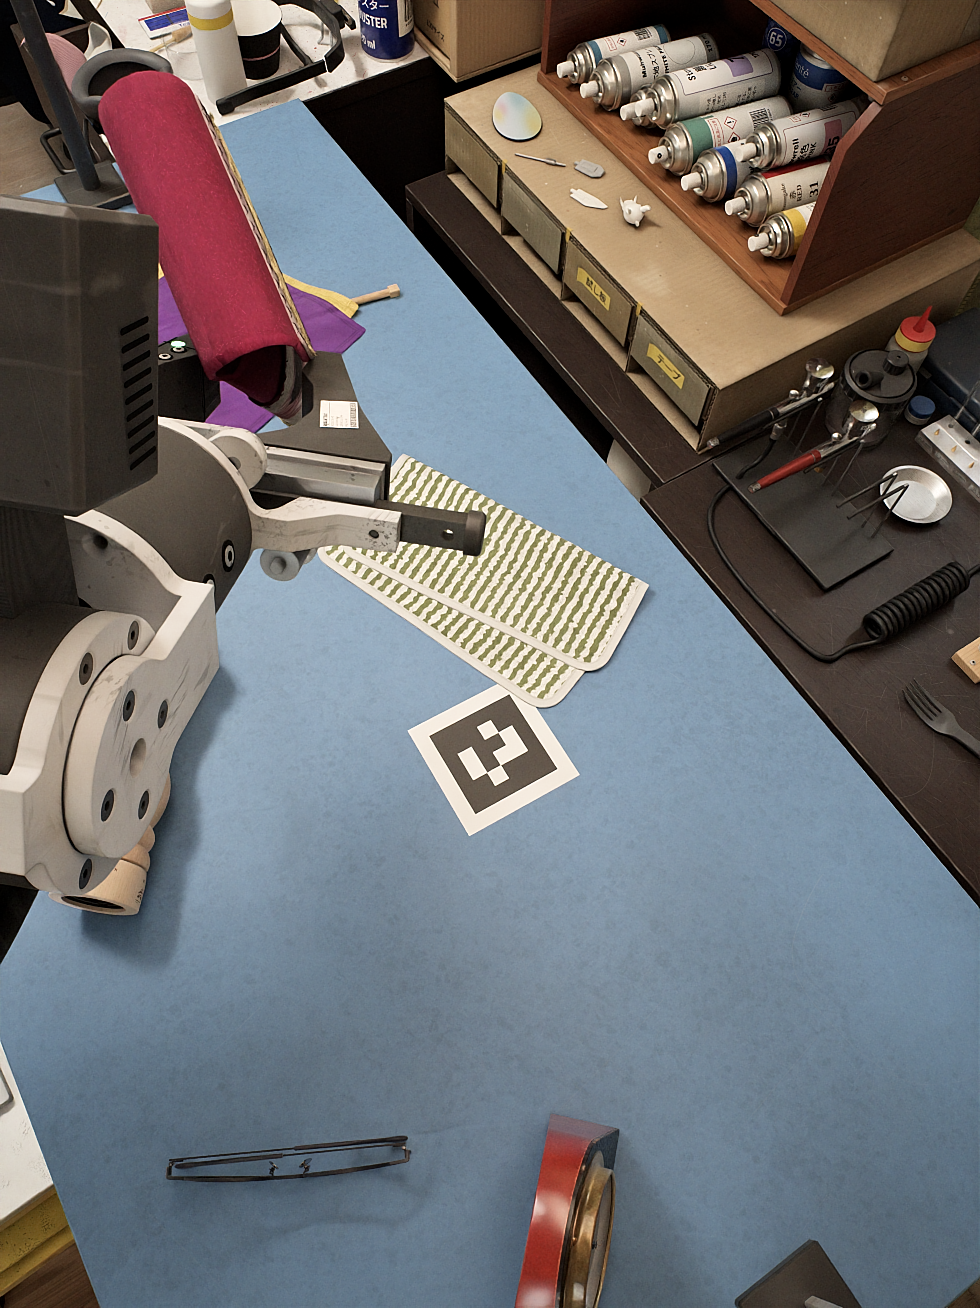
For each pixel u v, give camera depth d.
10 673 0.172
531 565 0.794
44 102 1.333
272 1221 0.584
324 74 1.195
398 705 0.741
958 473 1.047
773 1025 0.641
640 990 0.649
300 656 0.758
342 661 0.757
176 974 0.648
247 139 1.039
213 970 0.649
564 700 0.745
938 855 0.873
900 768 0.901
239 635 0.765
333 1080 0.620
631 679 0.755
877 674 0.945
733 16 1.216
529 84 1.187
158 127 0.305
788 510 1.020
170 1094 0.614
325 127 1.219
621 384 1.108
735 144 1.044
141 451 0.175
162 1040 0.629
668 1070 0.627
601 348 1.132
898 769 0.900
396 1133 0.607
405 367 0.896
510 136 1.136
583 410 1.439
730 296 1.030
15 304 0.144
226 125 1.049
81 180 0.970
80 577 0.220
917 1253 0.583
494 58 1.193
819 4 0.831
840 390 1.031
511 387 0.888
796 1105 0.619
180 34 1.211
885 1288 0.575
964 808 0.884
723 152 1.036
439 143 1.333
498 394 0.884
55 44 1.223
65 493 0.154
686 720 0.740
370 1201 0.590
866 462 1.064
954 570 0.964
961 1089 0.626
